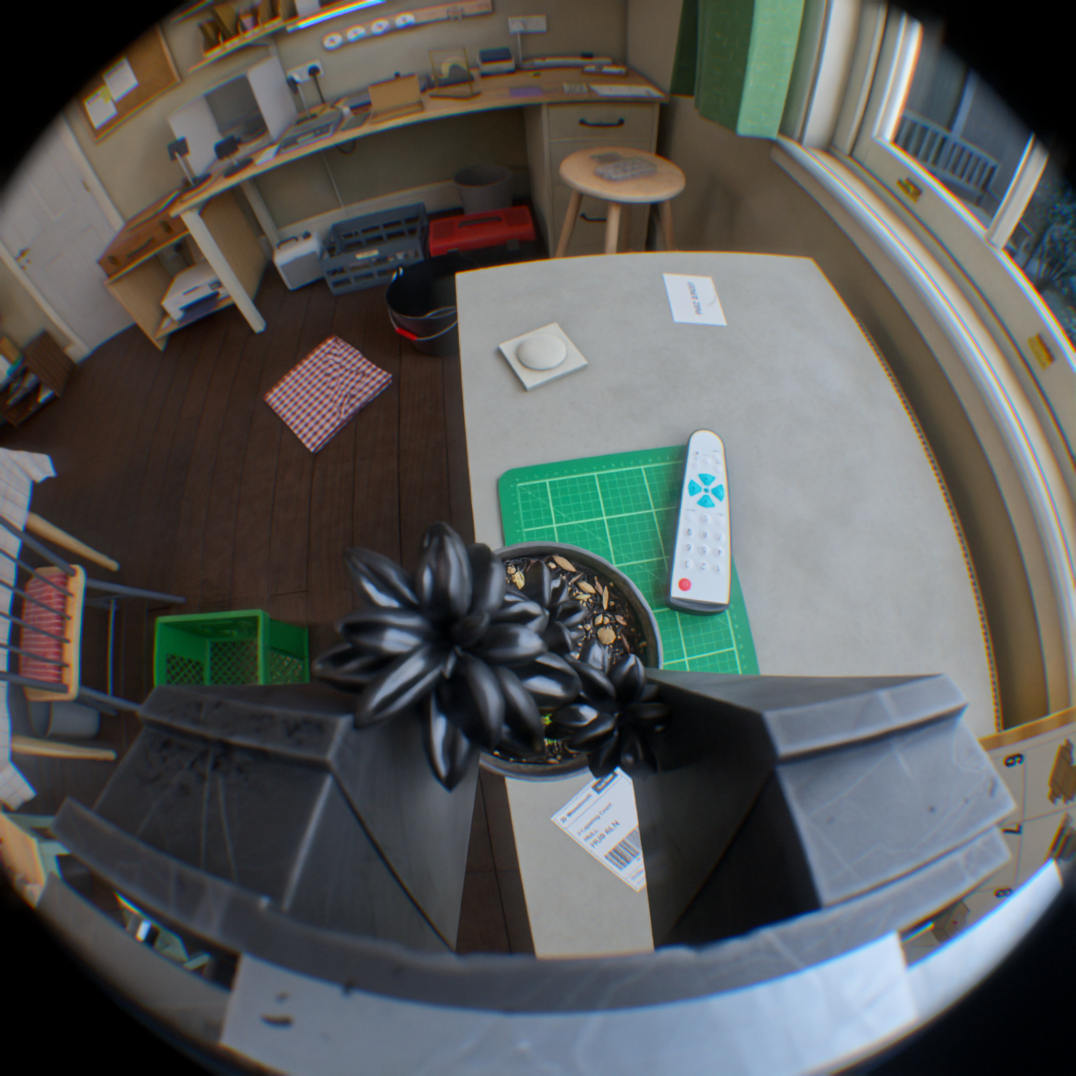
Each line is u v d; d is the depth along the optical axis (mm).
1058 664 304
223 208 1419
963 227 402
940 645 399
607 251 1039
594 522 475
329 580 1277
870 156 531
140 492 1453
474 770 100
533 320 585
